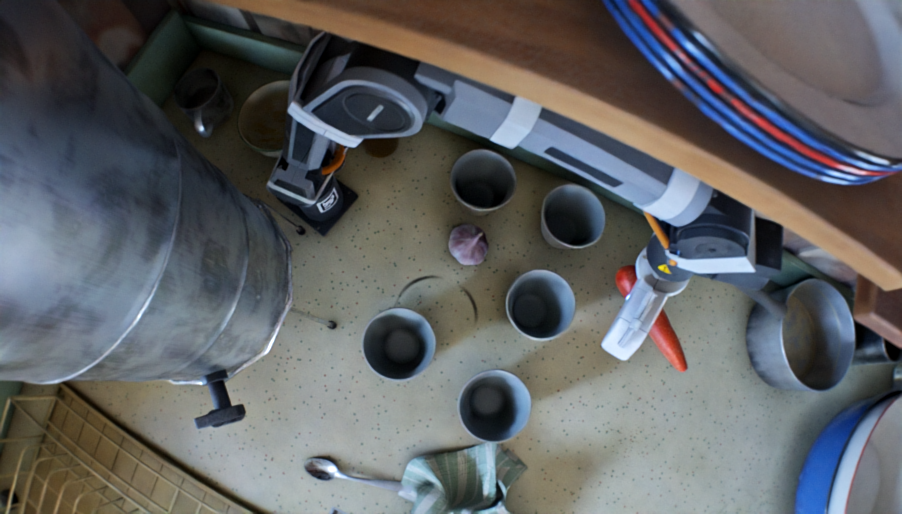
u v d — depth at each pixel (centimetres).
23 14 11.4
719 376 58.7
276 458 56.0
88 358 20.9
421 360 54.3
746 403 57.6
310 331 60.2
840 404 57.0
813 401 57.3
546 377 58.9
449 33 17.7
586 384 58.7
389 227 63.8
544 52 17.6
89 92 15.9
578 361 59.4
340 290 61.6
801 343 59.4
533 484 55.4
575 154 27.5
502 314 60.9
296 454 56.2
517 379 51.5
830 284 52.9
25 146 12.3
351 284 61.8
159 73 64.6
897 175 16.7
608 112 17.2
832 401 57.2
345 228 63.7
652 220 36.3
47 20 13.1
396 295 61.5
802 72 14.7
